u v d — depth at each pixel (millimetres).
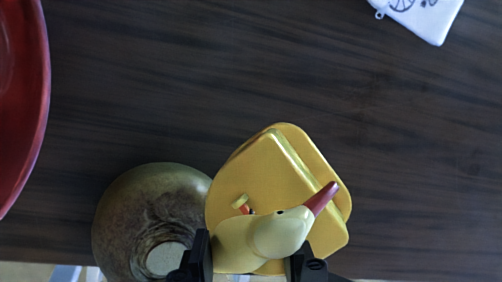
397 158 430
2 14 286
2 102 301
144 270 277
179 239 278
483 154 462
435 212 468
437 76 413
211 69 348
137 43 325
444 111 429
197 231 204
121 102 335
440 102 424
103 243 272
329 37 368
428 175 448
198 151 366
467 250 502
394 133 419
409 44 393
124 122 340
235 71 354
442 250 490
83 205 352
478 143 455
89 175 345
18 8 273
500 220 503
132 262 270
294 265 175
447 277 507
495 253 519
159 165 298
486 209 490
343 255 448
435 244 483
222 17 337
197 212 288
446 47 406
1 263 1080
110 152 345
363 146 413
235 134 371
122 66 327
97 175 347
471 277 520
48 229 349
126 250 268
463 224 487
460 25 403
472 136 450
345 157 411
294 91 375
